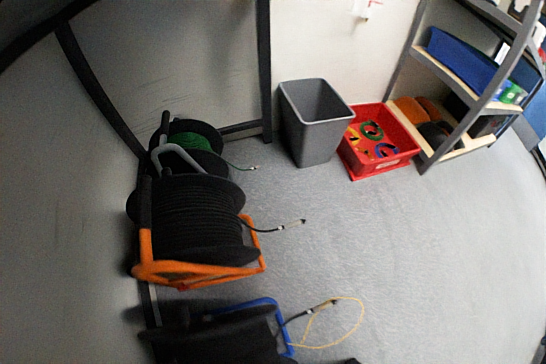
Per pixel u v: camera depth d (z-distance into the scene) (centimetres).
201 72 61.5
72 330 19.3
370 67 79.4
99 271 38.0
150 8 33.4
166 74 56.3
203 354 26.8
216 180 47.0
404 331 55.4
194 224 40.4
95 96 42.2
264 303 63.1
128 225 61.1
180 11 38.7
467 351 43.8
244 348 30.7
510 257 63.6
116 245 50.3
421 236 74.5
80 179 39.1
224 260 45.9
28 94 15.9
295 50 64.7
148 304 48.1
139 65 48.4
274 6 46.7
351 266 69.5
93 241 39.6
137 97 58.5
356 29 59.6
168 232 37.8
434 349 48.9
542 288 43.6
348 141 80.9
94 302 31.1
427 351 49.1
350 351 53.6
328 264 70.1
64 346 14.4
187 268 31.1
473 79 47.5
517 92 47.4
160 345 28.2
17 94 12.1
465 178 90.9
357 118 102.7
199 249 34.3
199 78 63.4
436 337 51.6
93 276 34.8
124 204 61.8
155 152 45.9
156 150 45.8
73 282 26.7
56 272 22.4
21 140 16.3
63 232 28.6
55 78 24.9
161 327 38.8
